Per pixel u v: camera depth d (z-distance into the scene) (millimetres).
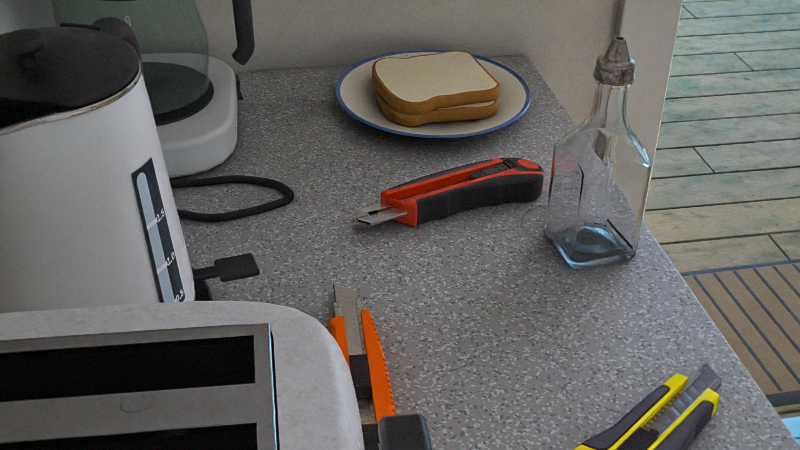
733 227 2574
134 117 641
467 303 807
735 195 2701
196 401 435
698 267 2429
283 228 887
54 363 466
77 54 640
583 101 1253
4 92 608
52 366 466
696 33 3585
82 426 421
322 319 786
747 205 2661
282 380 448
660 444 663
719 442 689
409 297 811
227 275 761
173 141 924
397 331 777
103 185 632
